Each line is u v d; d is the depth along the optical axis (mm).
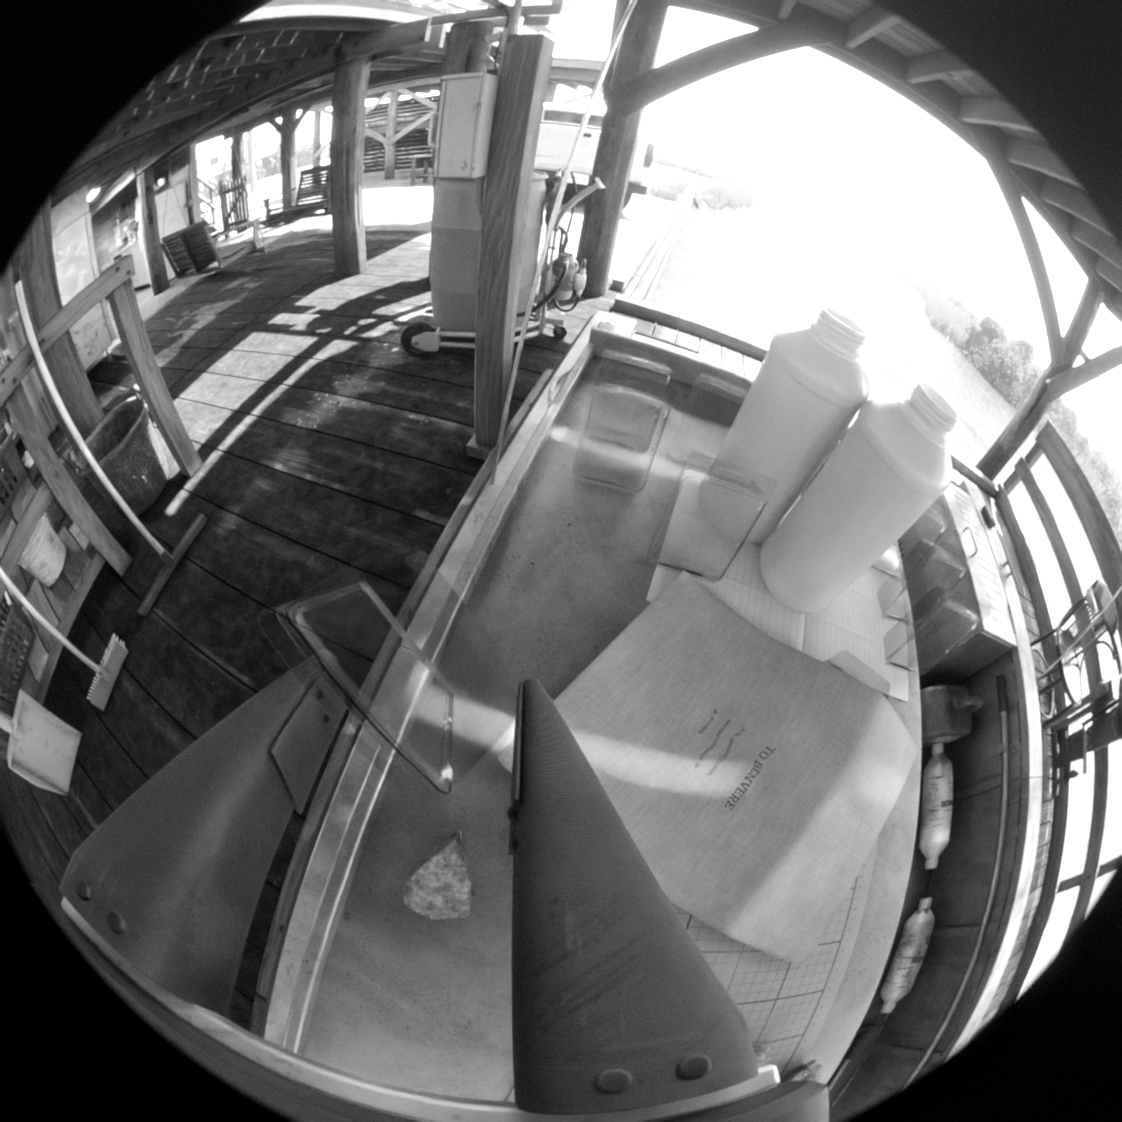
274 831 61
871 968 156
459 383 1773
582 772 79
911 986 420
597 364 530
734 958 181
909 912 703
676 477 427
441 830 224
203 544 1141
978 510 1216
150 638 908
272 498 1296
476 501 836
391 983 149
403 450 1500
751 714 280
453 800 237
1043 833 735
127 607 931
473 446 1485
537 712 95
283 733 72
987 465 2289
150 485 1133
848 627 353
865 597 377
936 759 973
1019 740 689
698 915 198
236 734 65
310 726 85
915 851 848
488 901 201
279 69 784
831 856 218
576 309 2376
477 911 195
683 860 222
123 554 973
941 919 584
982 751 863
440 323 1842
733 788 249
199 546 1133
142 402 994
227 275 2705
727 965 177
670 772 258
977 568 1011
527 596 328
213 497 1254
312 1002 115
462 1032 134
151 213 1713
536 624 316
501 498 352
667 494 411
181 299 2433
